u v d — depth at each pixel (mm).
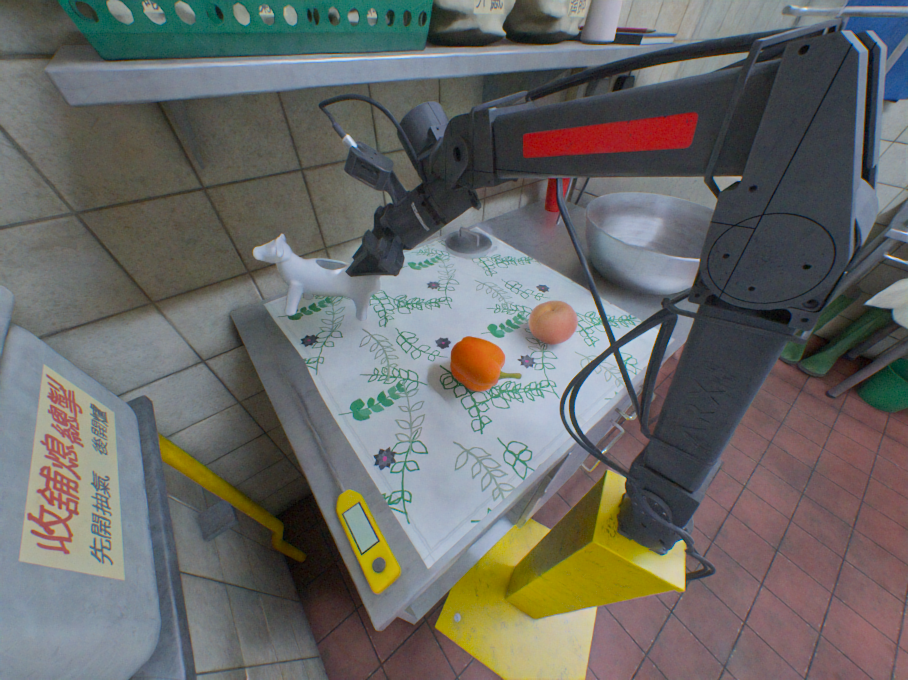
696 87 164
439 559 336
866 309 1644
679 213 754
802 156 138
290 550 935
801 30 146
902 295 1181
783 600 987
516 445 427
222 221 520
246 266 583
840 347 1591
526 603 841
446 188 334
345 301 629
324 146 548
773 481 1244
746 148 161
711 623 946
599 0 506
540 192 990
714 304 225
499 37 443
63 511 190
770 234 157
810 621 954
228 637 549
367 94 542
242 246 558
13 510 164
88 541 195
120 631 186
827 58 122
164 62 244
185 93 253
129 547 223
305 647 822
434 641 907
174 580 248
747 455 1317
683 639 920
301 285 429
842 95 123
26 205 386
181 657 216
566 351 550
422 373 510
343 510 352
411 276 699
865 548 1090
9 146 355
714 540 1098
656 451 296
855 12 726
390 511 368
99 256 452
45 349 249
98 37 232
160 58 256
